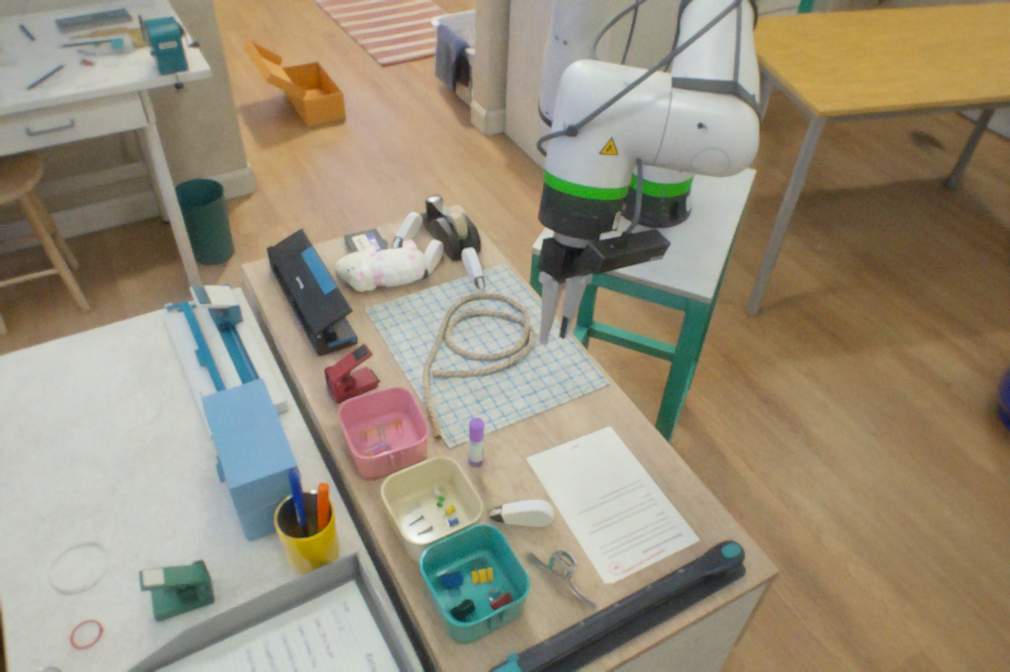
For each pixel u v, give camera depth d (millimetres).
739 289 2609
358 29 3977
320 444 1213
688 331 1447
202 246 2531
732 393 2265
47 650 912
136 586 974
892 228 2903
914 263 2752
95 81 1927
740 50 872
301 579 936
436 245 1400
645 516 1053
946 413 2241
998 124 3440
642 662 953
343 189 2944
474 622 878
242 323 1309
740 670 1678
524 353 1256
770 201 3001
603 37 1288
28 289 2468
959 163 3049
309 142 3180
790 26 2403
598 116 854
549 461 1113
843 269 2711
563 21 1258
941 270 2729
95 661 905
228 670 897
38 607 949
